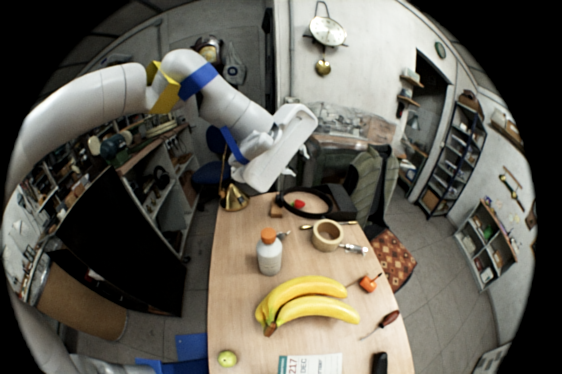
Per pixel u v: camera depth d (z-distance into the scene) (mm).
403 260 654
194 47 625
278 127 238
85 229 297
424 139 1344
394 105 744
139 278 609
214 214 1681
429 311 764
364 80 633
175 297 933
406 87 560
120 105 68
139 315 891
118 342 661
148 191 988
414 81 422
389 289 337
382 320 283
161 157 954
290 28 356
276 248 320
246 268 413
